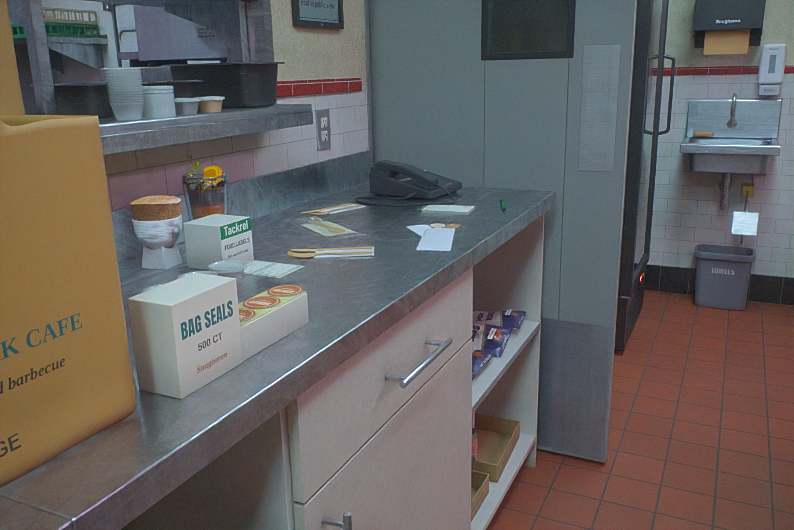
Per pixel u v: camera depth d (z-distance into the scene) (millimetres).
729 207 3727
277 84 1807
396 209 1809
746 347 3178
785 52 3370
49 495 606
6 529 562
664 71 3693
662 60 3295
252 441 924
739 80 3561
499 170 2166
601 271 2106
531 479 2201
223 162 1658
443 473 1412
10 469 622
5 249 600
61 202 646
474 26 2088
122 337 725
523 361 2187
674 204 3843
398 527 1227
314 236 1534
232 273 1186
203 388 805
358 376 1034
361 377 1043
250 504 956
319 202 1930
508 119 2114
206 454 717
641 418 2564
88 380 694
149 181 1454
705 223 3799
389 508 1184
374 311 1049
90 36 5236
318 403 936
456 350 1412
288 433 913
